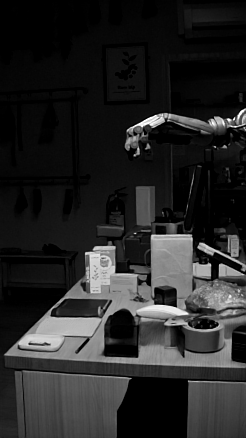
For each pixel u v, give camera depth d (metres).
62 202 5.253
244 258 2.285
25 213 5.356
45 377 1.249
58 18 4.982
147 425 0.581
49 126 4.937
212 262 1.789
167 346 1.275
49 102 4.933
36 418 1.266
